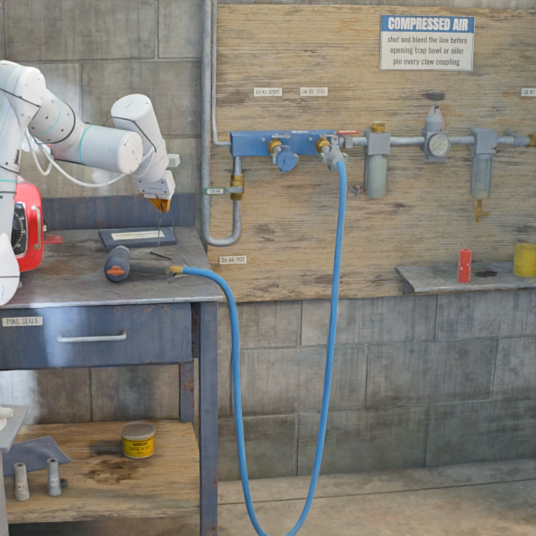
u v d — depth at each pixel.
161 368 3.688
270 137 3.381
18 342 2.861
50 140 2.619
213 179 3.505
